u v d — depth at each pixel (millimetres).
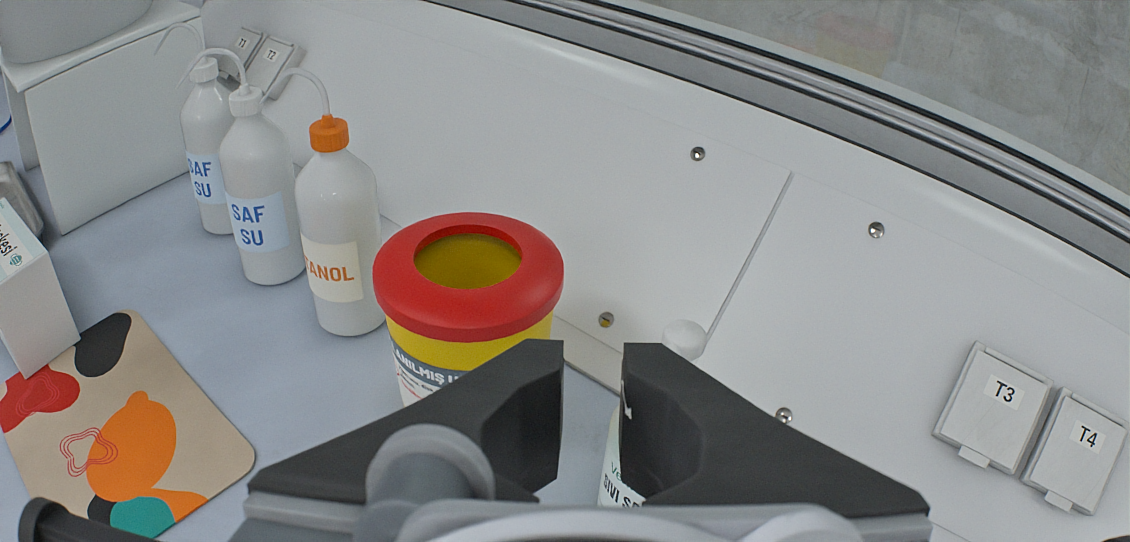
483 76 800
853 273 576
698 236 642
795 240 605
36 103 675
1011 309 509
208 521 489
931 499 493
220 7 1102
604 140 711
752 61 743
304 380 622
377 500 75
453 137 789
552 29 880
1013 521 456
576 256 684
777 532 66
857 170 602
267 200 668
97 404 564
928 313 539
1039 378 463
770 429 118
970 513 475
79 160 760
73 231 786
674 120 689
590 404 621
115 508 478
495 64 798
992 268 526
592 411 614
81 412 552
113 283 710
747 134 654
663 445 137
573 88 745
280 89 939
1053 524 438
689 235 646
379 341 670
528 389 140
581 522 63
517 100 770
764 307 599
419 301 463
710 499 96
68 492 479
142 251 761
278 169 663
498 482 100
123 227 799
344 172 589
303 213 597
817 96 697
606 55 786
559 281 496
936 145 632
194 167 741
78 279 710
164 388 592
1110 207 540
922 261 554
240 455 543
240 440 556
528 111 759
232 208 674
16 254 558
